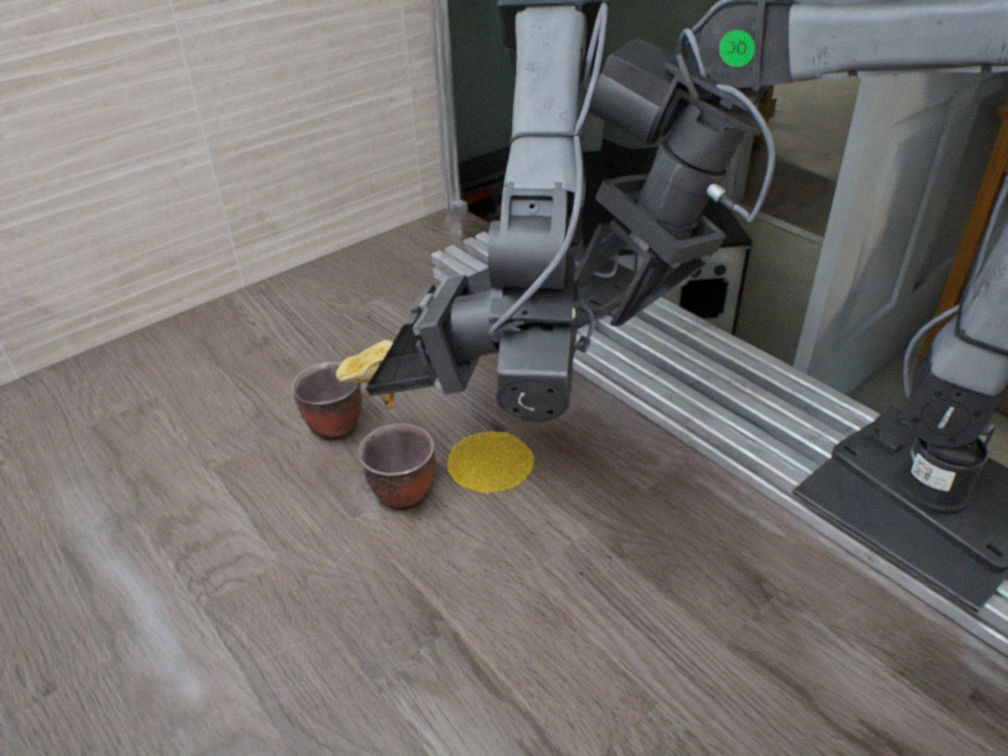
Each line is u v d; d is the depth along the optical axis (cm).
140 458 88.0
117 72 91.3
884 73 54.2
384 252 123.1
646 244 68.2
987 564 66.5
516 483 82.9
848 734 60.5
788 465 79.3
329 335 105.8
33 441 90.8
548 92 63.4
